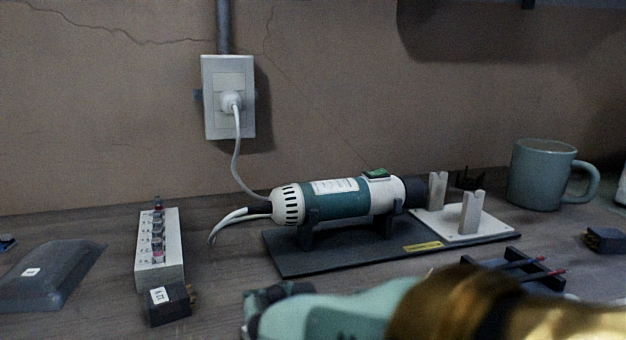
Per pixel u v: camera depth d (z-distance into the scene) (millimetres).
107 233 489
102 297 375
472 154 754
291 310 175
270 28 564
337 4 581
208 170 607
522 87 736
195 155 593
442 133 716
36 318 347
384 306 152
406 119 683
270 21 561
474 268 133
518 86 732
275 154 631
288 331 171
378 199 441
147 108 550
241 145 609
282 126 619
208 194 620
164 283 387
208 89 528
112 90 529
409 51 642
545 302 112
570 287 407
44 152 529
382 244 465
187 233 493
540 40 713
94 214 537
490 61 695
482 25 666
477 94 711
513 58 708
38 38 484
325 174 671
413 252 450
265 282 403
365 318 152
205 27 538
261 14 554
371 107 655
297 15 569
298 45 584
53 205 555
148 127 559
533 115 767
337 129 650
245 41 559
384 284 161
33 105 507
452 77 683
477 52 681
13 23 472
